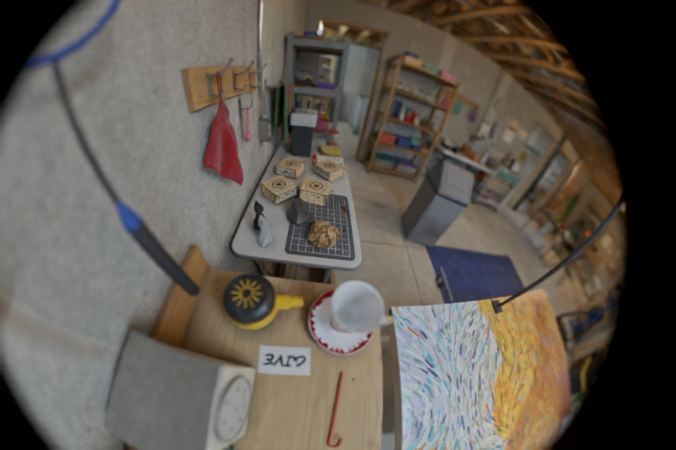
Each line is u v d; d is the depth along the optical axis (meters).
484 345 0.367
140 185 0.209
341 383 0.293
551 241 2.117
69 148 0.084
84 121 0.090
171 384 0.143
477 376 0.306
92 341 0.122
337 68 1.110
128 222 0.149
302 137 0.944
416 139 2.107
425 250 1.584
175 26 0.135
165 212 0.279
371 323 0.292
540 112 0.969
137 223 0.159
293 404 0.267
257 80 0.559
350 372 0.312
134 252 0.213
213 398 0.143
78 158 0.099
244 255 0.559
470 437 0.185
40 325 0.055
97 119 0.106
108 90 0.102
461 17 0.496
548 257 1.694
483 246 1.698
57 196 0.083
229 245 0.620
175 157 0.276
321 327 0.368
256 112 0.646
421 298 1.246
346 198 0.784
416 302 1.224
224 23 0.236
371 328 0.269
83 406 0.069
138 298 0.221
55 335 0.071
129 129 0.159
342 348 0.335
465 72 1.232
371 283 1.328
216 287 0.419
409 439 0.231
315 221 0.637
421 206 1.418
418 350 0.387
